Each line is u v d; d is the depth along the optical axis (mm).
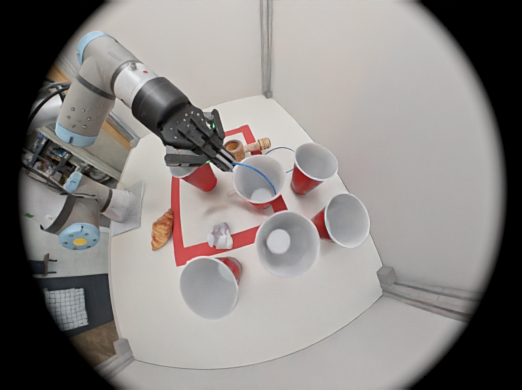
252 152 361
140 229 257
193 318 169
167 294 188
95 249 603
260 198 291
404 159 126
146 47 168
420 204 111
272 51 330
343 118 227
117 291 163
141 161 380
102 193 178
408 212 136
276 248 241
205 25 195
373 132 169
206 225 268
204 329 159
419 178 107
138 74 64
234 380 82
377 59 90
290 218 181
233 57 344
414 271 116
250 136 395
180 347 126
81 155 607
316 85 251
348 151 254
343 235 193
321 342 136
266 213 279
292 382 68
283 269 145
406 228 141
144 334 123
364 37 81
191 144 138
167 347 119
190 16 148
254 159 209
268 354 134
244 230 263
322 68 201
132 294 170
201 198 299
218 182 318
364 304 167
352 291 187
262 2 152
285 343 146
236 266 184
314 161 254
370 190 222
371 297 171
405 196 139
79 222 88
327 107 258
